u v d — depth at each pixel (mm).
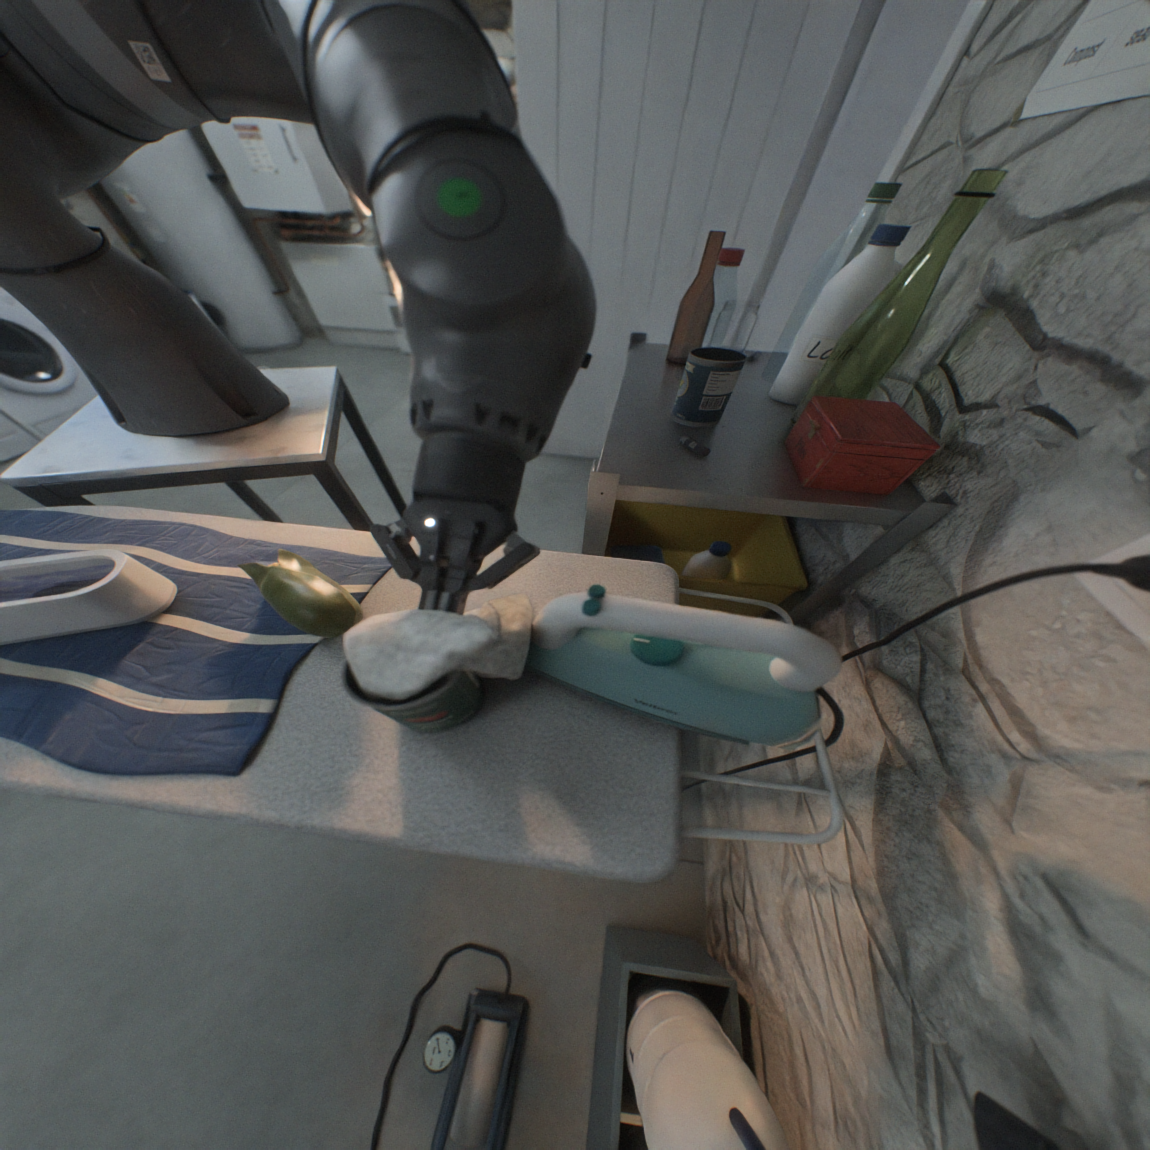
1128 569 212
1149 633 229
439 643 247
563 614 267
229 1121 649
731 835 292
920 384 521
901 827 421
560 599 275
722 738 320
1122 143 337
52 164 394
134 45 304
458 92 197
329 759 303
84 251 425
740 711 284
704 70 1031
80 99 341
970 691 376
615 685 311
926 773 405
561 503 1922
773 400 663
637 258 1400
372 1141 636
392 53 211
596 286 1494
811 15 940
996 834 331
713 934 804
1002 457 389
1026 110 437
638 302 1519
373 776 296
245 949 791
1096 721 282
